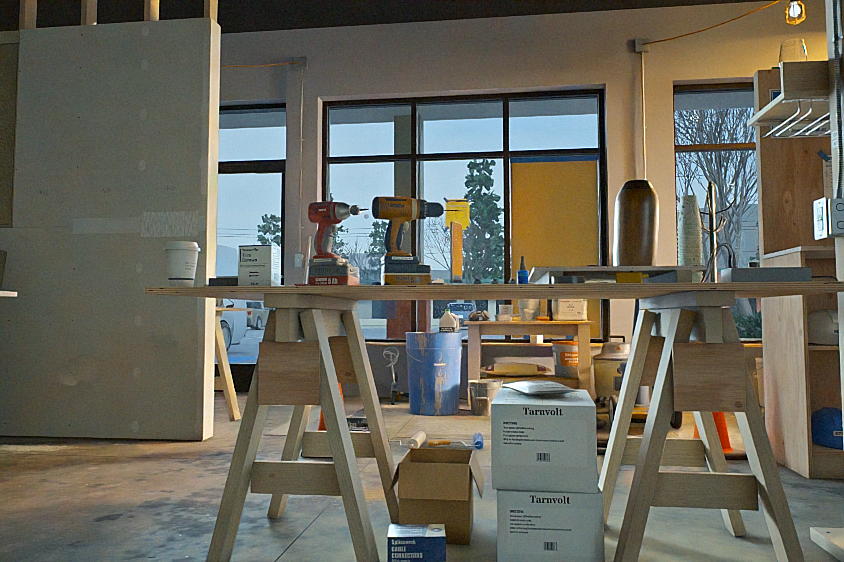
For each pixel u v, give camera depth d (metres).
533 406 1.729
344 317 2.223
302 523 2.160
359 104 5.896
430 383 4.514
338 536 2.031
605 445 3.342
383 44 5.759
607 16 5.523
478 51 5.646
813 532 1.978
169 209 3.672
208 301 3.643
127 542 1.981
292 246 5.752
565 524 1.689
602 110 5.614
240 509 1.800
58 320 3.717
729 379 1.586
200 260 3.629
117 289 3.682
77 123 3.777
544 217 5.663
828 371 3.125
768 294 1.849
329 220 1.772
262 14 5.923
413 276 1.696
